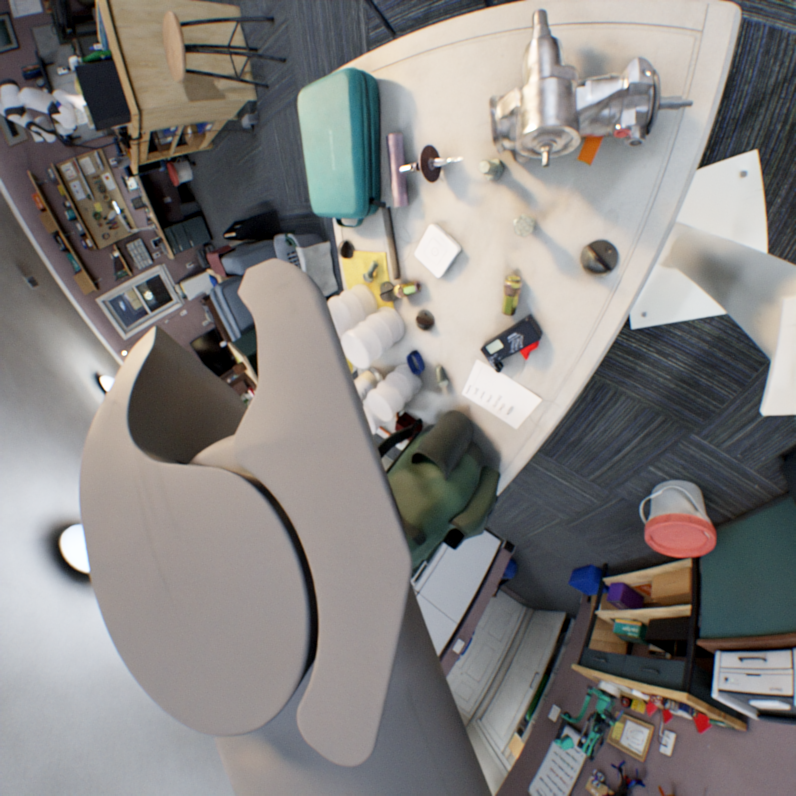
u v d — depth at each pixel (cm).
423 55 17.0
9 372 69.5
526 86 11.4
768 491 36.9
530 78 11.0
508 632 297.2
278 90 87.4
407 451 56.1
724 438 49.2
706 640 35.4
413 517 44.6
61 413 109.2
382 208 35.8
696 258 29.4
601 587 121.7
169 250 249.0
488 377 43.8
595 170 15.7
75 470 99.0
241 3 51.5
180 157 212.5
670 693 35.2
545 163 14.6
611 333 24.1
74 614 47.4
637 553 106.5
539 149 14.6
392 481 50.8
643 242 16.3
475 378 46.3
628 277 19.3
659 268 47.1
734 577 38.3
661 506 71.2
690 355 51.0
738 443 44.9
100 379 191.8
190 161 190.8
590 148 14.7
